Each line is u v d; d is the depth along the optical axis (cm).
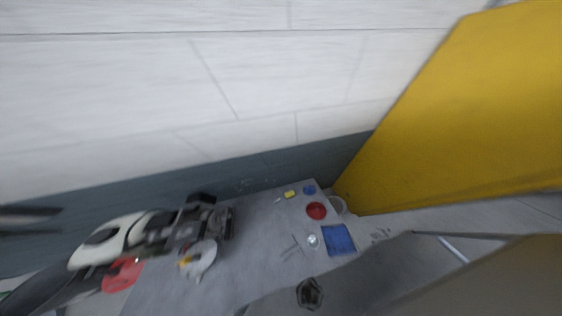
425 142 42.0
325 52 26.2
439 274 85.6
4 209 36.0
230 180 63.2
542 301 27.7
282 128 42.0
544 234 48.8
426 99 37.7
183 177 49.6
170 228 40.7
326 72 29.9
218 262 56.9
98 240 33.9
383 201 72.4
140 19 16.6
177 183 52.0
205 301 47.4
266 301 80.5
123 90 22.2
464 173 35.8
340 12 21.6
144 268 56.8
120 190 45.4
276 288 49.0
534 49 21.7
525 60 22.7
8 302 63.4
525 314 26.4
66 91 20.4
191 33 18.9
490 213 116.1
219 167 50.8
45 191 36.3
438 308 33.5
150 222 40.7
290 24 21.1
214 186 63.9
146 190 50.0
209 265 47.0
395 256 94.9
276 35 21.8
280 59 25.0
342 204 120.5
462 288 37.0
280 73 27.2
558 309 25.6
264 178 73.3
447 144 36.9
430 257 93.1
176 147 36.2
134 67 20.2
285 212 74.7
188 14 17.4
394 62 32.8
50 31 15.6
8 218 36.7
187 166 44.7
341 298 79.5
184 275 44.8
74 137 26.4
